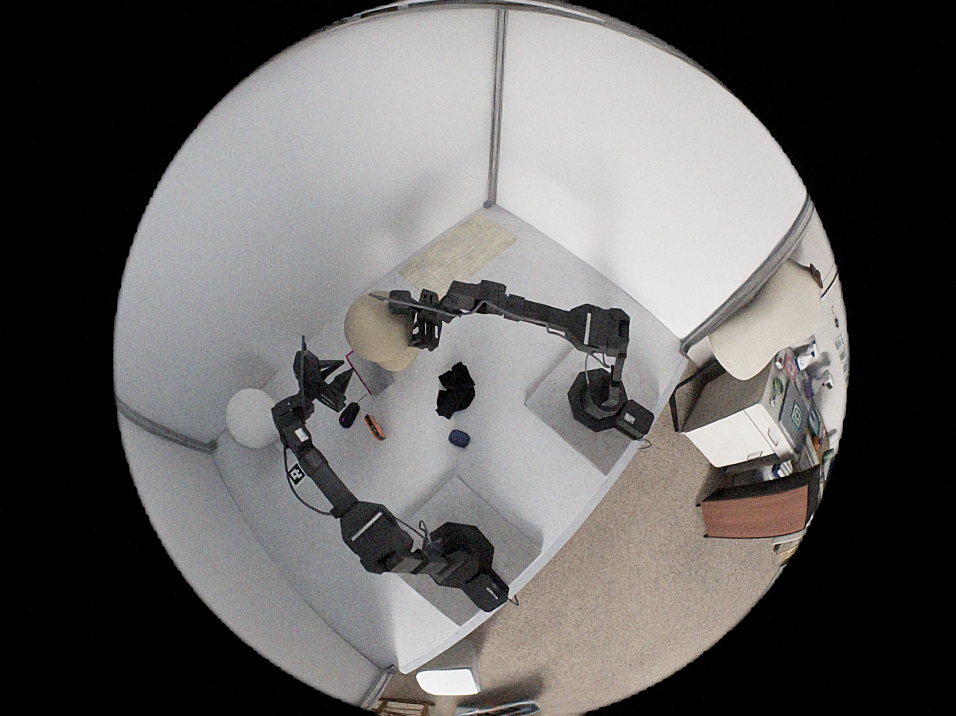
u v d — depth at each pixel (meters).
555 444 0.927
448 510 0.830
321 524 0.805
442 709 0.959
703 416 1.589
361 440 0.919
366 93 0.541
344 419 0.915
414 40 0.465
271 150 0.479
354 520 0.461
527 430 0.944
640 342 1.069
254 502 0.808
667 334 1.087
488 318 1.093
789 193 0.359
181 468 0.611
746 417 1.166
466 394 0.954
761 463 1.226
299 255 0.780
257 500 0.813
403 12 0.320
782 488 0.871
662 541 1.498
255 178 0.500
